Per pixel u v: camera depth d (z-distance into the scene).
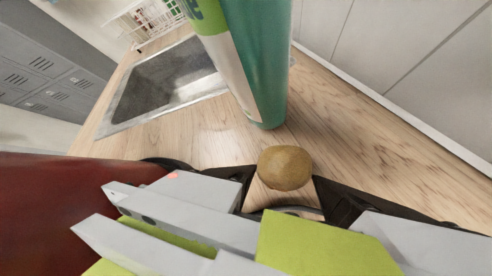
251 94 0.091
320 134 0.136
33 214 0.054
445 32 0.077
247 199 0.128
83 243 0.060
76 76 0.902
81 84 0.961
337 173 0.114
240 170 0.093
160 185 0.058
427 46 0.086
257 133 0.162
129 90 0.421
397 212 0.053
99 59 1.008
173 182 0.061
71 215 0.061
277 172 0.091
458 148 0.094
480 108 0.078
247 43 0.057
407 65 0.100
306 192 0.115
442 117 0.095
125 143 0.248
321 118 0.145
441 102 0.092
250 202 0.126
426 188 0.093
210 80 0.574
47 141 1.115
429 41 0.084
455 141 0.095
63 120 1.253
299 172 0.090
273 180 0.092
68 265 0.055
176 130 0.217
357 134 0.125
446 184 0.091
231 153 0.160
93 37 0.972
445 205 0.086
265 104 0.102
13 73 0.812
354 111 0.137
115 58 1.130
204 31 0.059
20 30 0.662
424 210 0.088
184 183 0.060
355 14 0.117
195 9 0.051
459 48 0.075
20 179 0.059
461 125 0.088
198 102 0.237
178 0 0.056
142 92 0.470
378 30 0.107
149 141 0.226
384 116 0.125
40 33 0.734
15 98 0.963
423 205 0.089
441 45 0.080
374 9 0.103
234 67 0.071
